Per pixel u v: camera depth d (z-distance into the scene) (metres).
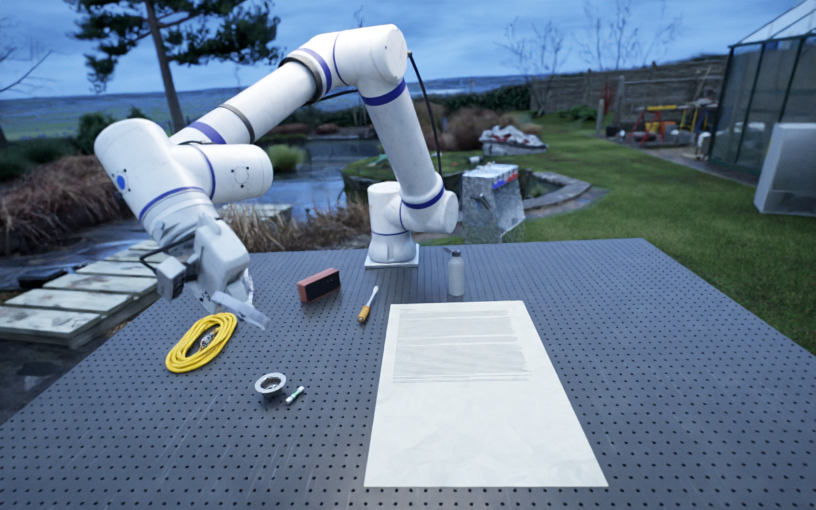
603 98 12.412
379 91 1.091
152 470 0.785
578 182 5.877
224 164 0.679
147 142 0.595
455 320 1.220
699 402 0.862
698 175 6.000
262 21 16.975
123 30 17.865
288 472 0.762
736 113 6.316
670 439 0.780
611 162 7.298
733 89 8.978
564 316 1.206
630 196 5.176
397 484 0.725
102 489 0.752
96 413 0.941
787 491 0.671
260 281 1.565
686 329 1.109
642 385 0.919
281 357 1.100
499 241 2.932
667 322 1.145
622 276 1.423
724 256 3.366
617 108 10.696
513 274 1.490
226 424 0.885
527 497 0.688
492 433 0.818
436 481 0.726
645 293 1.304
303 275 1.594
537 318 1.205
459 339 1.128
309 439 0.832
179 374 1.058
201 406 0.942
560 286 1.382
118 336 1.252
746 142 6.232
